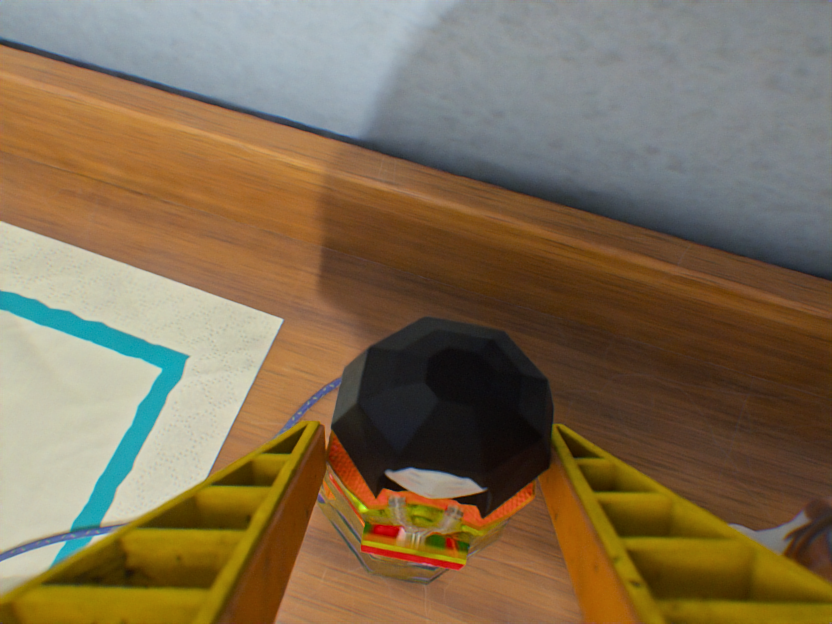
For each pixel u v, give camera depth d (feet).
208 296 0.853
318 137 0.737
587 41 0.594
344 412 0.350
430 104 0.732
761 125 0.618
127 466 0.751
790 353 0.762
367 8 0.638
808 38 0.527
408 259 0.845
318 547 0.726
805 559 0.317
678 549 0.267
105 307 0.838
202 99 0.856
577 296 0.796
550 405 0.363
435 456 0.315
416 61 0.680
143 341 0.820
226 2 0.688
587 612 0.288
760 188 0.691
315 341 0.836
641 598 0.231
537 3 0.575
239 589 0.242
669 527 0.314
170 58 0.801
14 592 0.235
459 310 0.868
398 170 0.722
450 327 0.338
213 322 0.837
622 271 0.716
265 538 0.279
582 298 0.797
